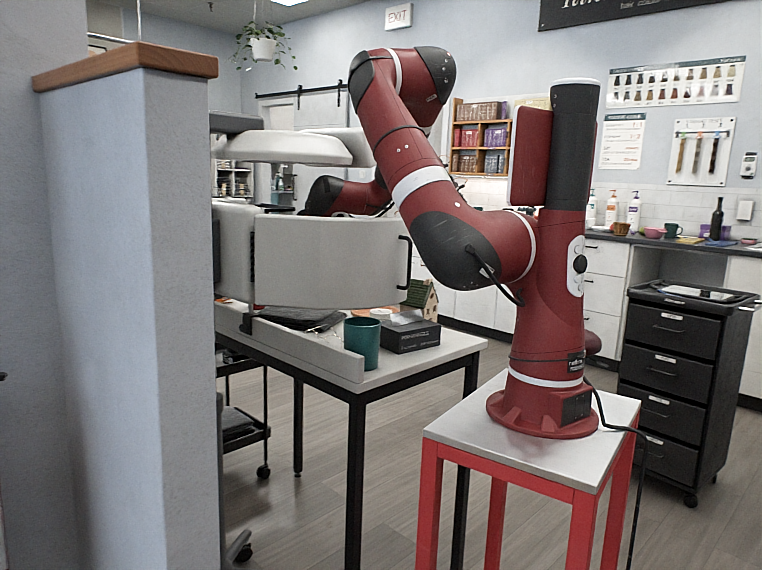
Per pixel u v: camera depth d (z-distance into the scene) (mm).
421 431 2695
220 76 7102
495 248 881
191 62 699
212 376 813
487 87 4704
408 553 1822
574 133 898
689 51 3610
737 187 3512
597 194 4141
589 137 905
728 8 3432
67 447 1109
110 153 771
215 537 867
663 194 3817
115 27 6111
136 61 654
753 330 3018
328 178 1354
